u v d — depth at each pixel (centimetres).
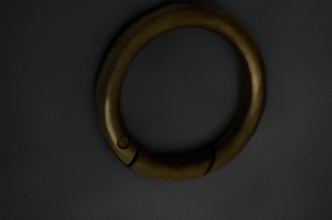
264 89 16.1
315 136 17.4
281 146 17.2
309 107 17.1
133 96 15.7
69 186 15.7
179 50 15.8
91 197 15.9
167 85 15.9
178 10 15.1
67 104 15.3
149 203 16.4
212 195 16.9
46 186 15.5
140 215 16.4
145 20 15.0
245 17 16.1
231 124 16.6
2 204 15.3
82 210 15.9
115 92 15.0
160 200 16.5
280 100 16.8
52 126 15.3
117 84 15.0
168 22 15.0
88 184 15.8
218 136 16.6
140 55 15.5
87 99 15.4
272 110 16.8
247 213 17.3
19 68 14.7
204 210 16.9
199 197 16.8
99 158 15.8
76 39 15.0
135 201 16.3
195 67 16.0
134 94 15.7
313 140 17.4
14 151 15.1
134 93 15.7
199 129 16.4
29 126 15.1
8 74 14.7
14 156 15.2
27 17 14.5
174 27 15.1
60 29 14.8
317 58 16.9
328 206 18.0
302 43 16.7
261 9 16.1
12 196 15.3
